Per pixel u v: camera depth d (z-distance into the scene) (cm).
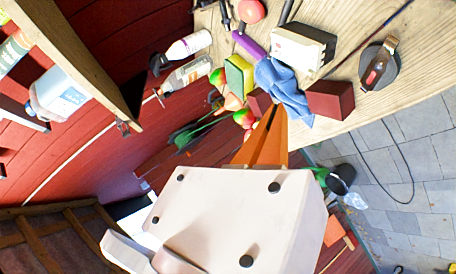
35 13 12.9
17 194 52.7
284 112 17.2
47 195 82.3
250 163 13.9
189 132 177.3
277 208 7.6
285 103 45.4
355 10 19.1
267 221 7.3
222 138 217.5
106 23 39.8
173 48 56.0
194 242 8.2
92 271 88.3
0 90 22.8
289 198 7.6
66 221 106.0
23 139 40.9
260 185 9.0
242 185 9.6
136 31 51.3
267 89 44.7
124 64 60.6
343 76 28.7
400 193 117.4
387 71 18.5
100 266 102.0
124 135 54.6
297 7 27.4
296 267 6.4
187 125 171.8
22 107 29.4
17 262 37.2
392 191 126.1
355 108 30.2
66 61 22.5
